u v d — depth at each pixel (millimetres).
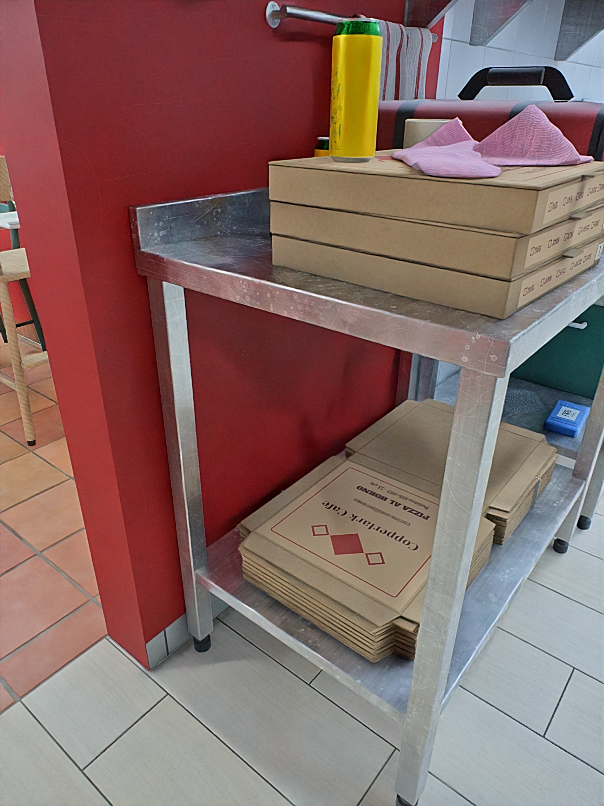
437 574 722
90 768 1045
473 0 1401
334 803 999
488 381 580
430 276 630
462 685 1205
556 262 667
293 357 1277
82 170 769
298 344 1277
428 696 821
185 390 963
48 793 1006
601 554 1563
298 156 1088
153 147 841
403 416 1529
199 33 842
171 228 875
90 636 1300
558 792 1020
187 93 858
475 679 1218
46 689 1183
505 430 1472
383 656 965
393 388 1727
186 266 794
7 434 2075
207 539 1238
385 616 934
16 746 1078
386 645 957
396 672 944
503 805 1000
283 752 1075
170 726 1117
